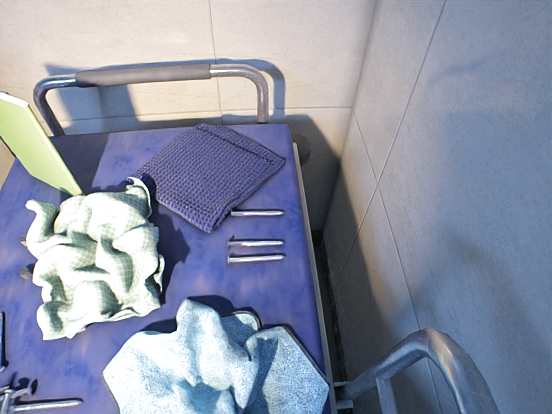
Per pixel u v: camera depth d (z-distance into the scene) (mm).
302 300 506
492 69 364
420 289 574
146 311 479
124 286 471
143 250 475
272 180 635
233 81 827
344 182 1037
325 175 1136
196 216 566
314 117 937
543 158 304
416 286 589
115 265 473
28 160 577
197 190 603
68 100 822
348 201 1004
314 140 1007
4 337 458
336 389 532
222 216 573
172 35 718
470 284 430
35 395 417
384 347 748
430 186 528
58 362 442
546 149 299
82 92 809
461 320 451
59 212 559
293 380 437
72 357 447
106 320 441
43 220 501
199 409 378
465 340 441
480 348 408
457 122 442
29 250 540
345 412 1104
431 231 531
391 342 707
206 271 529
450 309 479
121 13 667
